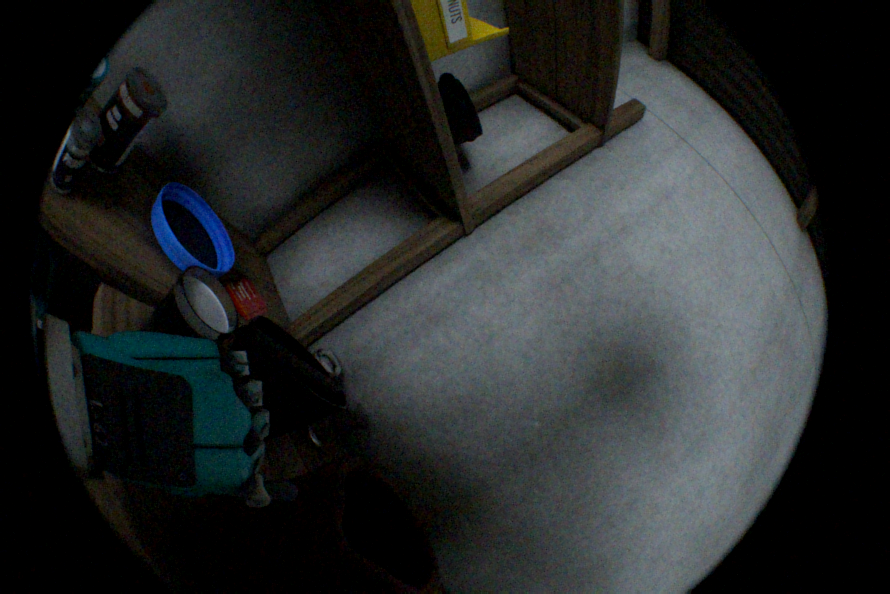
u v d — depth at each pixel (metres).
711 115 0.595
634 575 0.314
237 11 0.294
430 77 0.305
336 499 0.131
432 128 0.377
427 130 0.399
